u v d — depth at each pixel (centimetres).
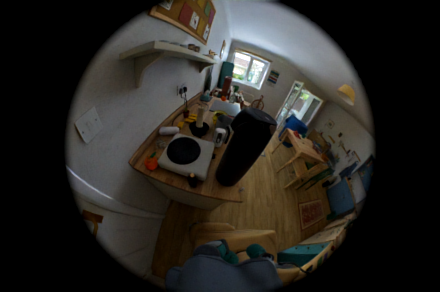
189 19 19.5
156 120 48.6
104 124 15.3
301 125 185.5
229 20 62.1
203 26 35.0
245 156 24.4
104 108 13.4
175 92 58.3
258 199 125.1
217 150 54.9
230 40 150.3
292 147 258.5
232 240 24.1
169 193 63.3
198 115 52.0
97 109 10.7
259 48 168.0
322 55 40.0
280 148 233.4
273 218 104.3
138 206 38.3
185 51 22.6
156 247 49.9
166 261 40.5
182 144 42.6
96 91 7.8
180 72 51.8
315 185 165.1
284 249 64.0
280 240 76.9
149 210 51.5
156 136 50.7
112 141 20.5
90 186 8.8
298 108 391.5
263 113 21.5
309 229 82.4
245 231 38.3
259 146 21.6
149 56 16.0
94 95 7.7
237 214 105.0
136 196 37.5
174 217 85.1
